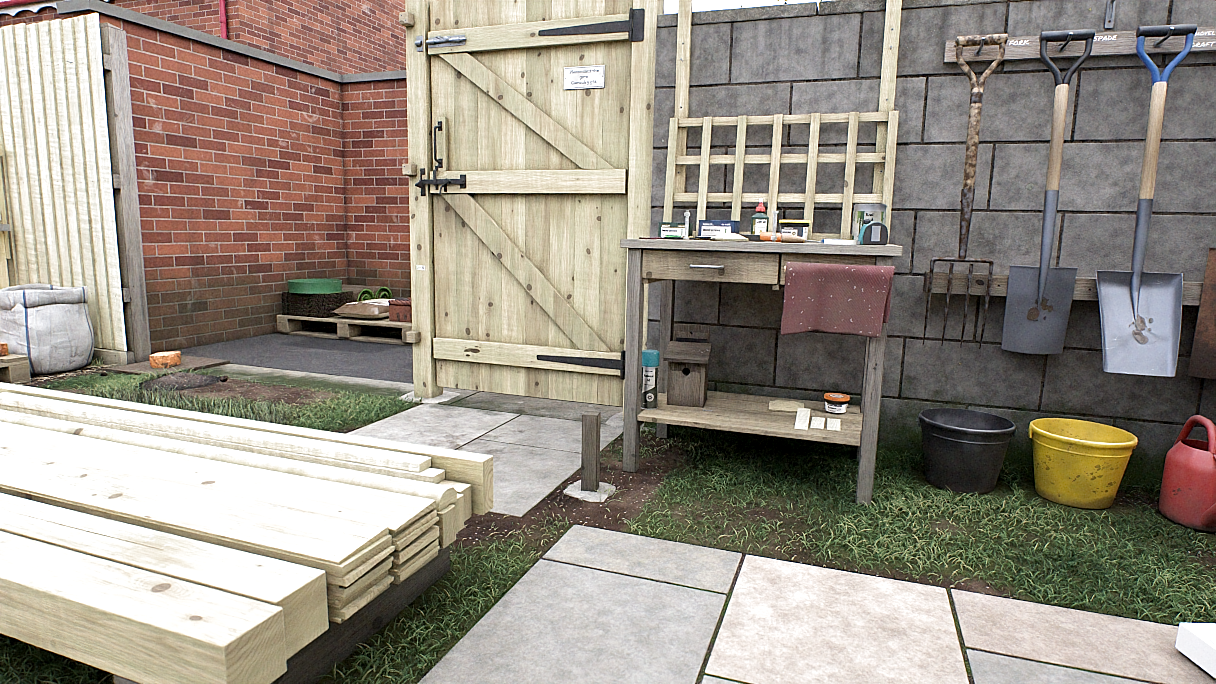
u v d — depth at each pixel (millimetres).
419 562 1275
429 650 1327
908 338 2466
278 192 5058
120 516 1249
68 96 3690
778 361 2633
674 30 2585
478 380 3182
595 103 2804
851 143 2376
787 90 2481
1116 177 2182
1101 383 2278
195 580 1028
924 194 2378
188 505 1276
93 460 1507
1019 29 2214
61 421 1778
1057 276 2178
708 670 1282
